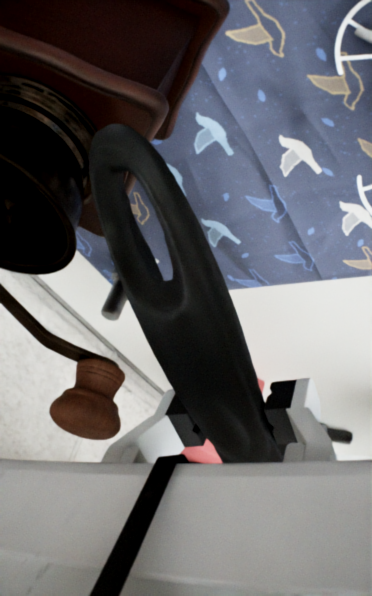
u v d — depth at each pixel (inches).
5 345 22.42
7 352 22.49
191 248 5.40
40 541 5.44
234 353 6.00
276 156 13.85
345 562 3.96
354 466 4.82
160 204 5.20
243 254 18.01
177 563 4.58
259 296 19.98
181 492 5.36
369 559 3.90
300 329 21.13
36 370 23.85
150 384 31.21
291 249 17.00
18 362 22.98
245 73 11.89
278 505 4.75
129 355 28.73
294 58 11.15
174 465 5.72
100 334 27.73
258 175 14.65
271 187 14.90
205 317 5.73
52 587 4.92
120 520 5.32
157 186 5.13
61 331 25.34
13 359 22.75
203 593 4.30
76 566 5.05
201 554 4.58
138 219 18.07
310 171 13.92
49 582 4.99
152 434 7.12
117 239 5.73
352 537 4.14
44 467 6.62
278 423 6.66
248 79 12.02
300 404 6.40
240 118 13.11
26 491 6.29
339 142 12.79
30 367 23.56
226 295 5.89
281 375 25.27
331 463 4.99
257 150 13.87
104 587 4.12
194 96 12.92
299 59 11.14
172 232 5.32
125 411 29.11
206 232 17.58
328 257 16.76
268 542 4.43
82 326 26.61
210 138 14.00
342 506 4.46
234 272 19.08
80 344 26.41
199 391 6.52
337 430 28.84
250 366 6.33
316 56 10.93
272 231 16.53
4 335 22.40
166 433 7.28
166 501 5.33
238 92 12.43
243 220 16.50
